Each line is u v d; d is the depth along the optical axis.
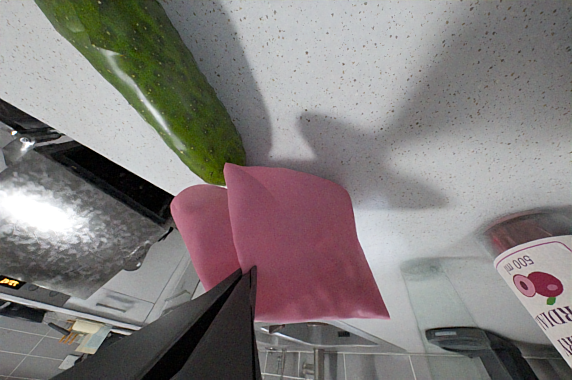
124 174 1.222
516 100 0.112
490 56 0.100
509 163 0.139
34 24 0.115
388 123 0.130
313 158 0.157
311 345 0.819
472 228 0.192
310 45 0.106
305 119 0.135
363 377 0.743
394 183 0.165
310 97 0.125
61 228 0.687
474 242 0.207
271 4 0.096
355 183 0.170
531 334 0.388
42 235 0.673
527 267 0.146
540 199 0.158
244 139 0.153
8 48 0.126
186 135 0.104
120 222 0.753
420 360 0.655
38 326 1.352
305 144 0.149
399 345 0.614
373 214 0.196
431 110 0.121
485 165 0.143
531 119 0.118
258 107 0.133
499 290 0.275
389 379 0.685
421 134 0.132
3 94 0.151
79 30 0.074
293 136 0.146
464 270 0.249
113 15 0.074
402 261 0.253
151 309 1.414
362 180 0.167
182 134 0.103
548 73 0.102
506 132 0.125
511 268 0.156
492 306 0.317
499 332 0.404
